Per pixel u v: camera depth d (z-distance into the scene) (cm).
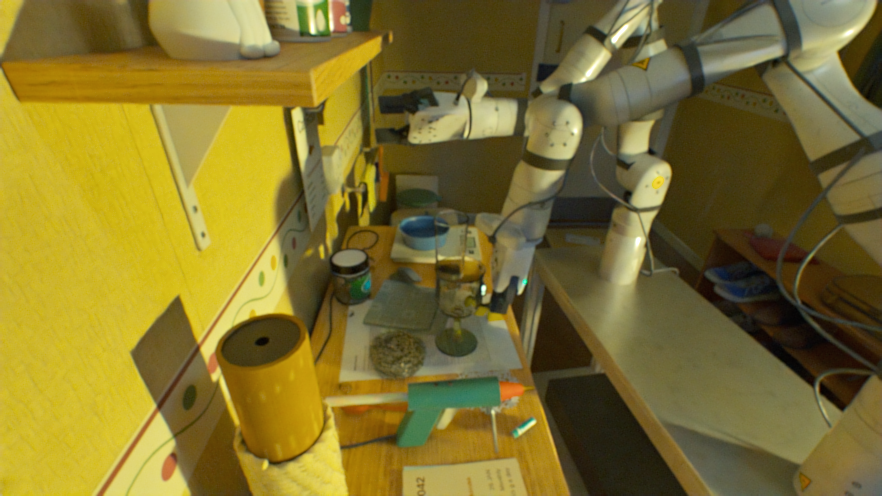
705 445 66.9
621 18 72.1
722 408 73.4
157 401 33.2
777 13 46.1
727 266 198.9
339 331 73.5
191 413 38.1
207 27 23.1
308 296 77.8
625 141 93.5
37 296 23.0
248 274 50.8
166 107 33.2
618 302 100.4
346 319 76.5
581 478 115.8
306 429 35.2
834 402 155.6
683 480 65.9
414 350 65.9
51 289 23.8
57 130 24.3
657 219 288.2
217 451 43.0
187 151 35.1
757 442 67.6
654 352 85.5
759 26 46.6
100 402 27.4
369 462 52.1
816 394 62.1
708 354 85.3
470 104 73.5
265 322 34.5
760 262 164.6
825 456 56.2
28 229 22.5
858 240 49.6
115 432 28.7
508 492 49.1
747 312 174.9
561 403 125.9
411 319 76.0
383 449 53.7
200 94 22.1
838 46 46.4
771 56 47.1
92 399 26.8
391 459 52.6
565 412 123.2
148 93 21.9
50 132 23.8
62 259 24.6
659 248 266.8
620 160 95.9
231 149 46.5
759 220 201.3
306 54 29.2
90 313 26.6
